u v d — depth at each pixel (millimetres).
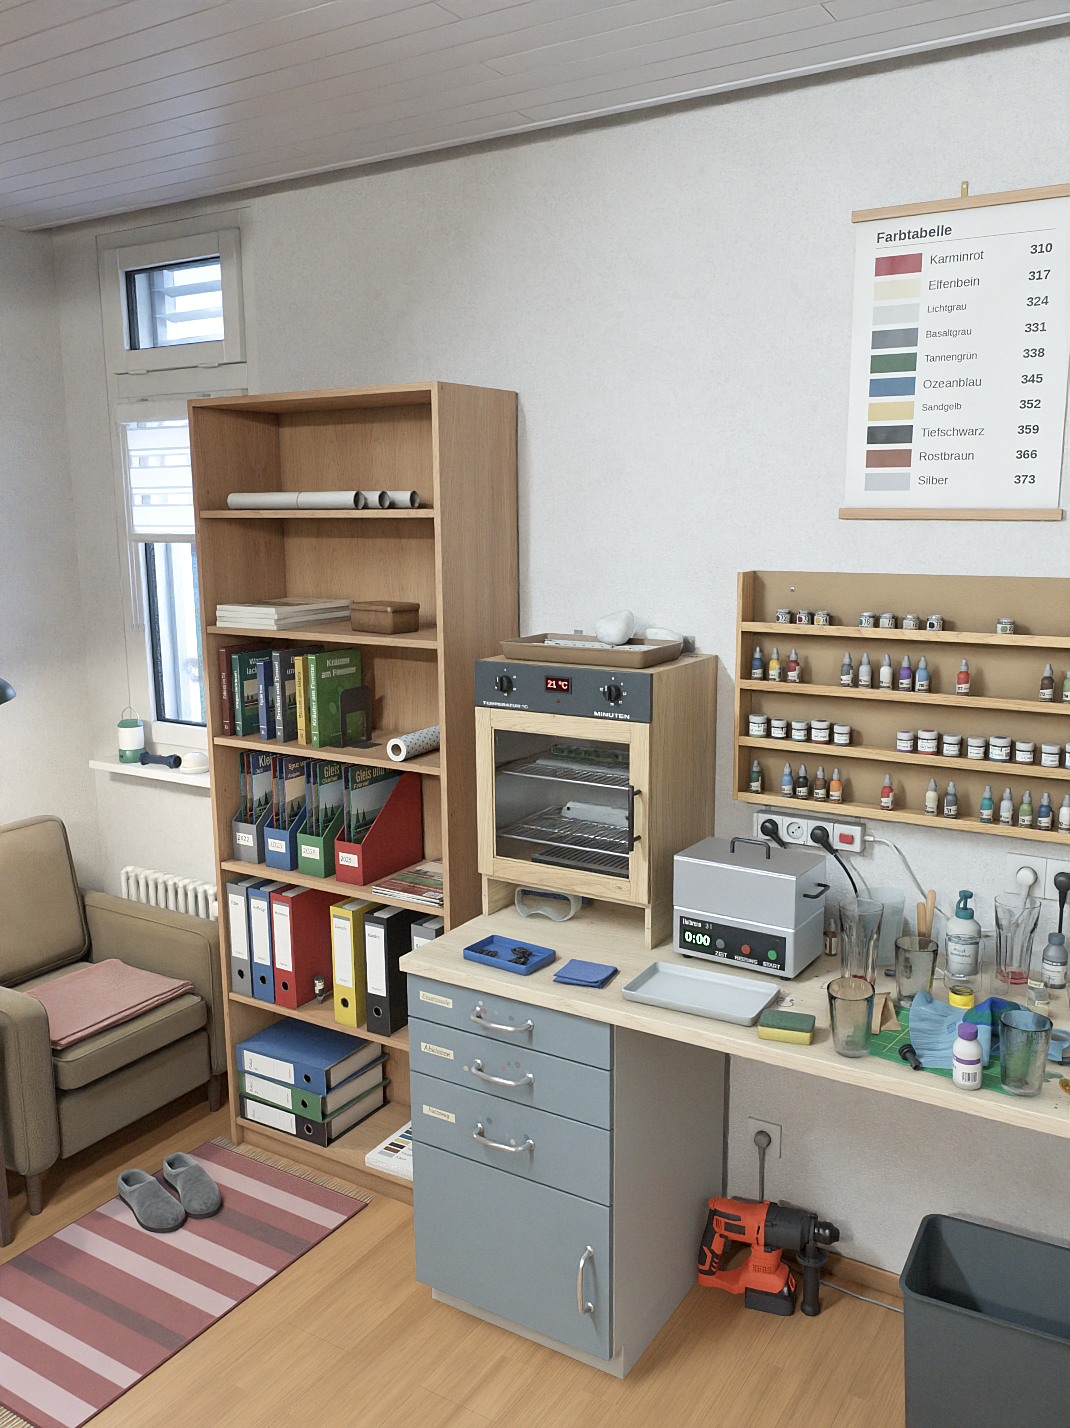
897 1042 2105
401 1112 3406
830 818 2641
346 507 2899
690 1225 2731
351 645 3276
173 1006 3352
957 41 2165
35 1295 2759
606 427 2784
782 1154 2845
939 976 2389
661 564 2765
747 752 2699
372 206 3034
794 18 2065
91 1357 2557
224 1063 3520
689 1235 2732
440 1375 2503
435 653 3126
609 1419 2379
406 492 2974
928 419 2396
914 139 2330
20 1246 2952
